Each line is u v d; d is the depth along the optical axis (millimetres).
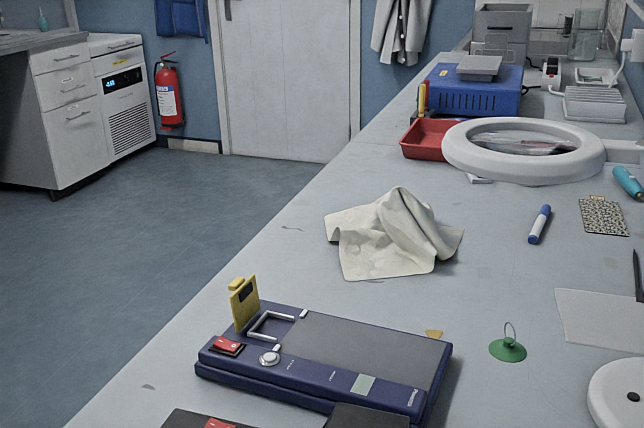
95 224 3147
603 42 2466
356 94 3605
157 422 627
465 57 1775
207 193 3498
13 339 2248
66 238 3006
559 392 655
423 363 668
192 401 654
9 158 3417
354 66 3537
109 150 3787
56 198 3443
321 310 808
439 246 907
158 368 706
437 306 811
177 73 3994
